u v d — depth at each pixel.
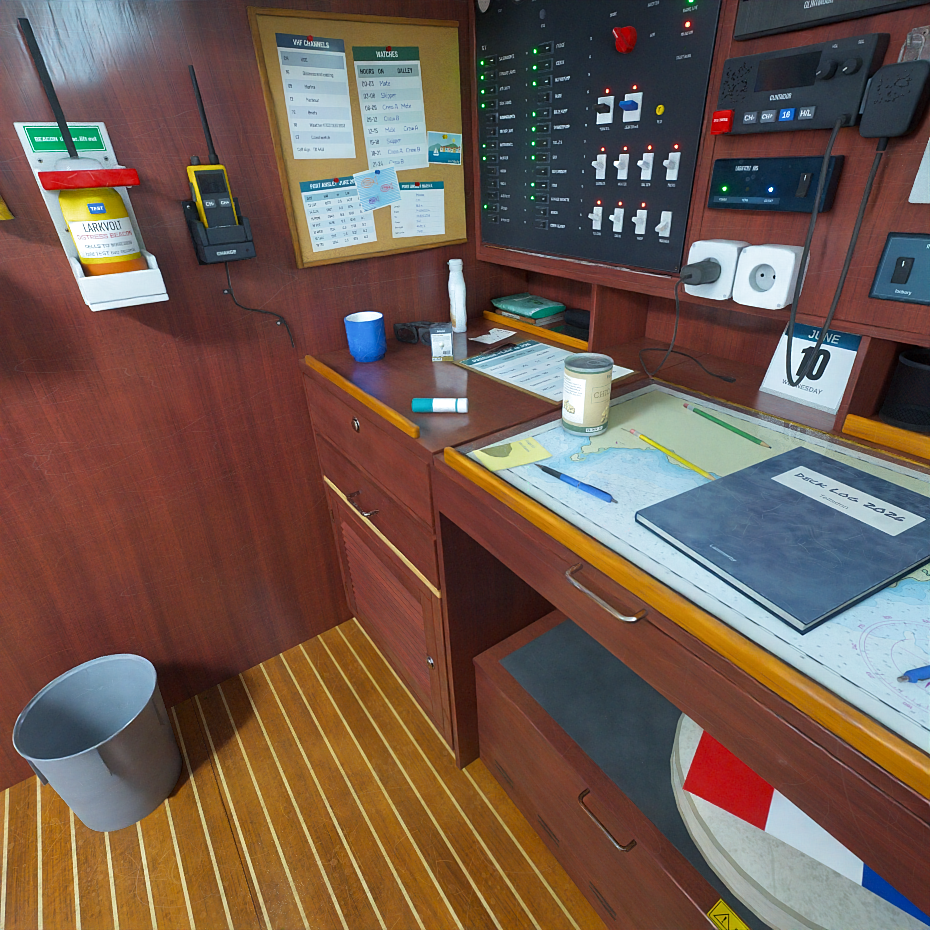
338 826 1.177
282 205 1.143
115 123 0.957
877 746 0.416
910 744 0.436
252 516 1.369
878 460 0.788
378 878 1.093
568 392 0.870
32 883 1.127
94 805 1.141
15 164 0.911
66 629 1.228
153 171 1.008
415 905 1.053
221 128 1.040
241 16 0.998
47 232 0.961
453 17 1.195
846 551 0.599
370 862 1.117
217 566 1.368
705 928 0.765
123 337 1.077
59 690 1.210
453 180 1.321
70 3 0.880
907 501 0.671
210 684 1.489
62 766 1.064
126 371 1.101
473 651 1.122
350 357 1.274
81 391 1.073
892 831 0.432
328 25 1.067
